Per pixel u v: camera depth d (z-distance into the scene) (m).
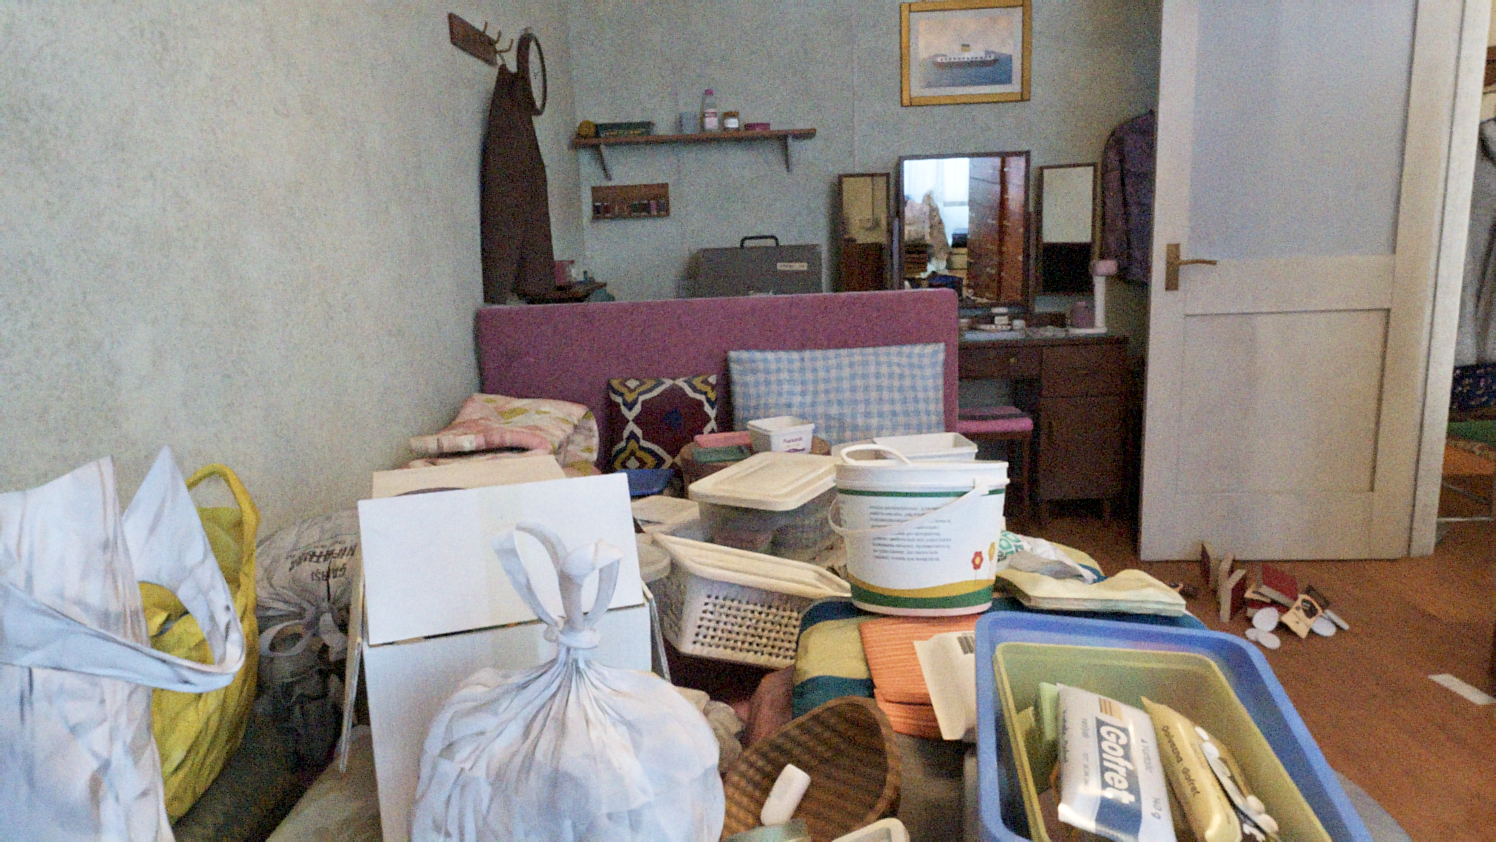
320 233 1.708
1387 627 2.807
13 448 1.014
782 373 2.393
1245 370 3.242
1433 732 2.250
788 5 3.806
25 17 1.051
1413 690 2.444
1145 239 3.887
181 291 1.307
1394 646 2.687
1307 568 3.281
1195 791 0.569
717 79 3.869
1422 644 2.692
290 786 1.094
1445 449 4.728
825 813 0.781
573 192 3.825
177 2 1.321
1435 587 3.077
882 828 0.679
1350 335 3.187
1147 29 3.790
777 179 3.942
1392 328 3.157
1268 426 3.272
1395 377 3.187
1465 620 2.831
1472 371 3.508
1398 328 3.155
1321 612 2.829
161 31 1.284
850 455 2.318
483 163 2.669
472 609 0.749
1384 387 3.197
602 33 3.845
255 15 1.519
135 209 1.220
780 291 3.711
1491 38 6.512
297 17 1.653
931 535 0.999
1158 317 3.220
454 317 2.389
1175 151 3.109
